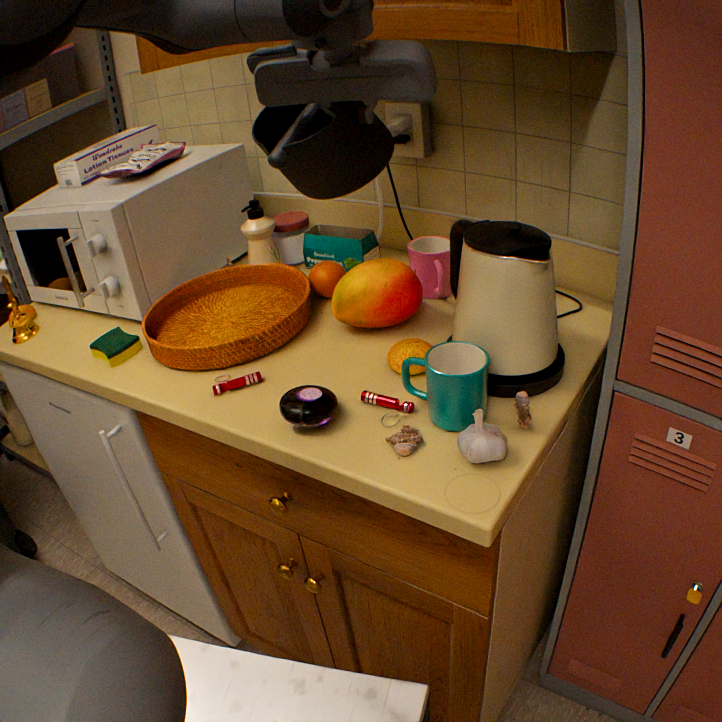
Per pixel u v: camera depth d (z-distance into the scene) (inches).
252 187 50.72
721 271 24.80
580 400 36.93
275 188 49.67
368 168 26.59
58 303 48.28
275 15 13.96
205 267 46.55
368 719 24.59
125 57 43.13
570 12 19.40
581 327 39.48
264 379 37.94
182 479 45.16
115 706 9.70
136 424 43.03
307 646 55.81
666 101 19.69
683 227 24.34
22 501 86.21
